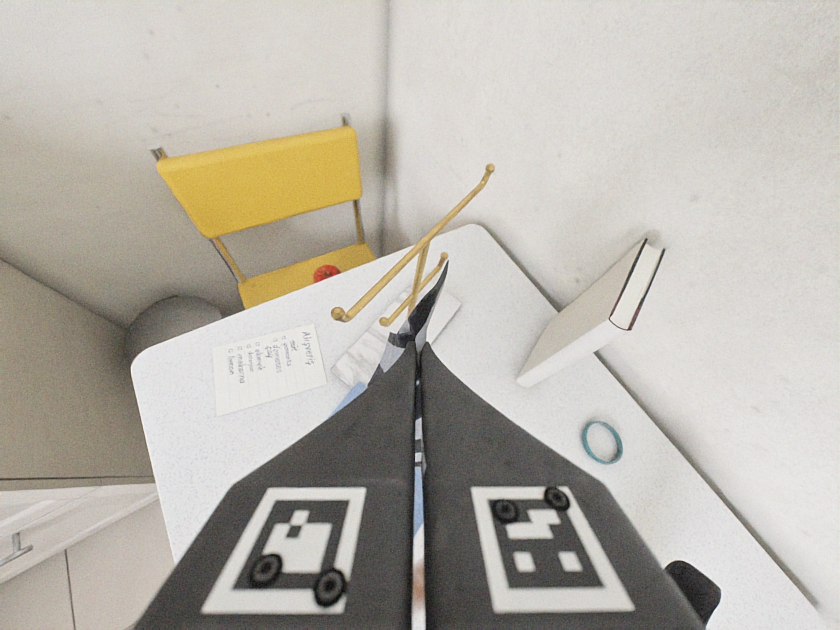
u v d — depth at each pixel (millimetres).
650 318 428
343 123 619
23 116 474
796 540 385
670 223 359
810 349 301
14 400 501
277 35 560
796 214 272
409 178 844
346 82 689
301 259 1079
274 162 585
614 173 388
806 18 227
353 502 51
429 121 664
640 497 416
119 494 668
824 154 246
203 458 368
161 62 509
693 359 402
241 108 622
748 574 389
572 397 473
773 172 273
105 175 590
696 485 435
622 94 346
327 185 678
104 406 686
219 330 447
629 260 343
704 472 456
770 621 368
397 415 76
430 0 521
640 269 326
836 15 216
